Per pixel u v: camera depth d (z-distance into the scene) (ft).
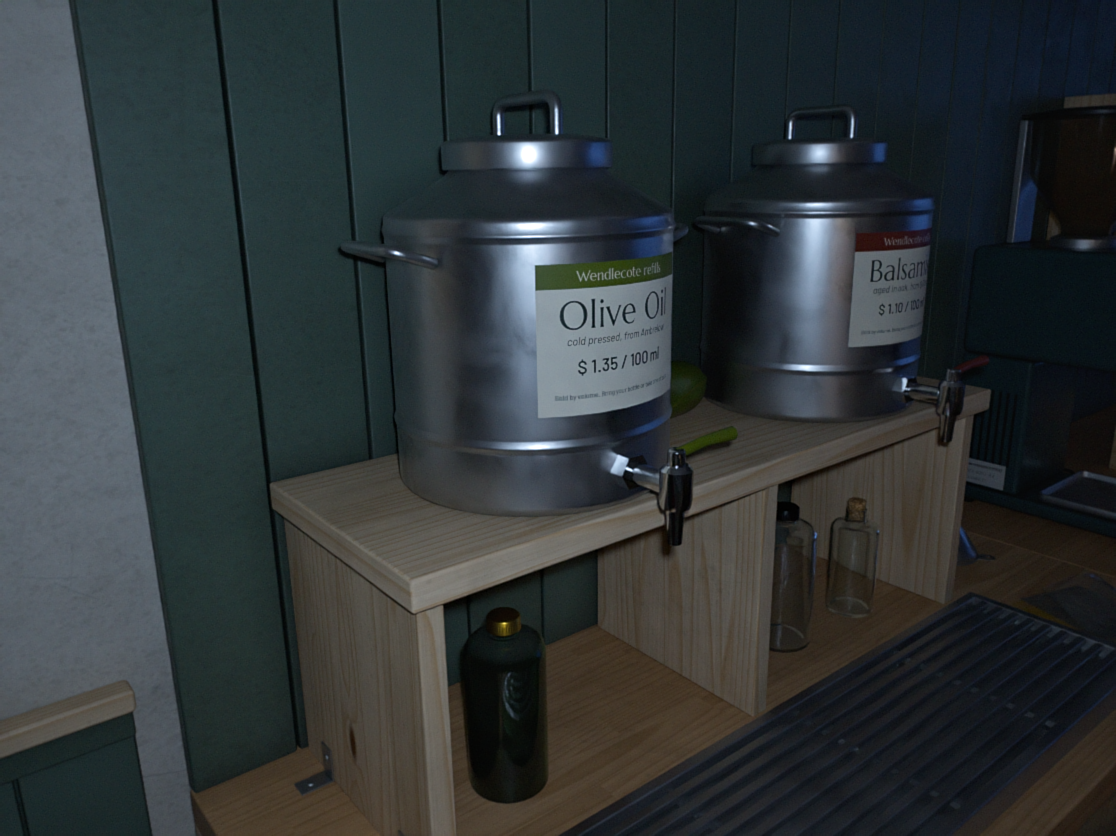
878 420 3.105
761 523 2.802
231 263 2.407
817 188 2.901
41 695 2.442
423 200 2.245
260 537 2.621
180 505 2.454
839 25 3.801
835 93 3.876
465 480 2.276
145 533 2.528
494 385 2.178
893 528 3.854
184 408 2.408
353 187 2.583
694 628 3.141
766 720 2.807
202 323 2.391
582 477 2.258
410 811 2.279
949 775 2.566
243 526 2.581
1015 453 4.565
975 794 2.463
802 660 3.334
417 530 2.226
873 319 2.954
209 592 2.558
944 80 4.381
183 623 2.528
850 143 2.954
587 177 2.243
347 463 2.751
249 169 2.386
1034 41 4.849
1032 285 4.332
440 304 2.176
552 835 2.481
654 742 2.874
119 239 2.223
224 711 2.663
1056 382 4.633
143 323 2.298
